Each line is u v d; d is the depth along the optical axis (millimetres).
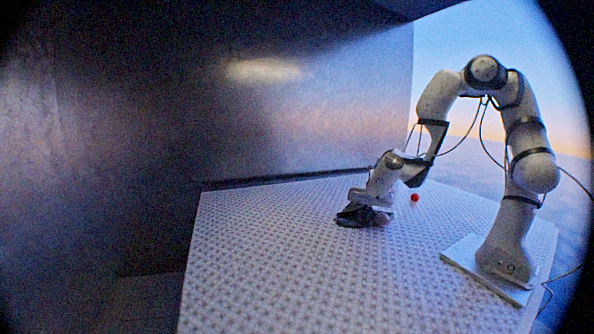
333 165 1599
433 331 305
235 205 988
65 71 756
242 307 411
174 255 1390
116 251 1216
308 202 1018
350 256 585
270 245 656
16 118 511
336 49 1277
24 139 572
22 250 512
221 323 366
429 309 359
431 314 345
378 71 1449
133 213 1186
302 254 606
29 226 580
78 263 901
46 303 571
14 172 514
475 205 885
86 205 1047
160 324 967
